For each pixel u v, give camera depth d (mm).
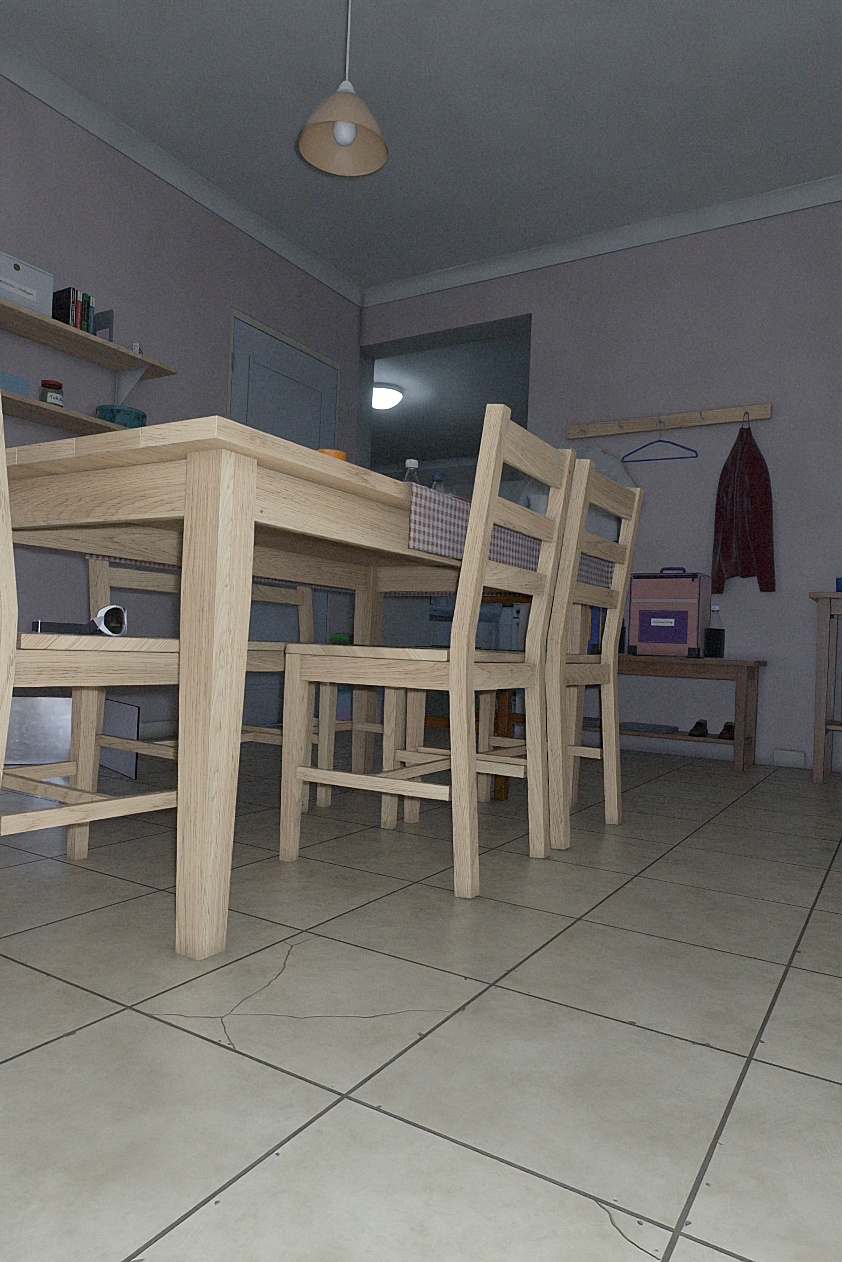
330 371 4496
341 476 1291
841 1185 702
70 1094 790
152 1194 654
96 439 1188
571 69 2815
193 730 1140
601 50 2720
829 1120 801
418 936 1258
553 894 1504
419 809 2230
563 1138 753
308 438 4353
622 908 1439
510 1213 650
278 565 2364
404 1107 792
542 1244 617
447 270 4348
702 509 3673
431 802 2337
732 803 2525
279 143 3306
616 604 2143
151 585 2185
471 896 1452
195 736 1138
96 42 2782
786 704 3464
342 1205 651
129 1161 694
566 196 3603
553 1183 688
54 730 2723
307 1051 892
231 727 1159
